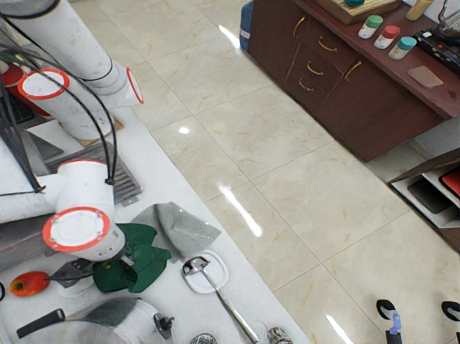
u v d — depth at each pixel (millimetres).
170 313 598
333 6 1187
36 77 582
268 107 1908
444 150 1630
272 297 621
